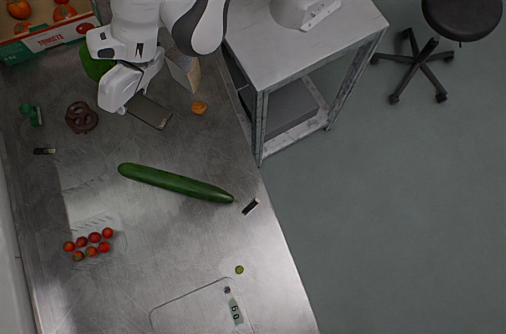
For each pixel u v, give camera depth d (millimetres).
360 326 1762
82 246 949
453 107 2055
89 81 1097
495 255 1847
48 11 1154
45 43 1086
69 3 1162
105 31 732
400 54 2140
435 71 2112
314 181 1945
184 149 1043
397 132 2016
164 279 951
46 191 1011
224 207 1000
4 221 822
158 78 1100
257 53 1153
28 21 1145
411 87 2086
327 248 1855
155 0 673
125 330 920
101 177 1021
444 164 1970
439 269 1830
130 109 1066
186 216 993
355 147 1994
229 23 1181
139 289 945
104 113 1070
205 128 1059
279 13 1148
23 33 1030
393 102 2023
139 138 1051
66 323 923
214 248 972
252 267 959
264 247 972
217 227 986
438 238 1869
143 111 1064
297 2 1083
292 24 1159
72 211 997
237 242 976
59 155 1037
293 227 1882
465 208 1909
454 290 1804
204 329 904
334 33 1171
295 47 1159
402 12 2214
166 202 1003
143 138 1051
